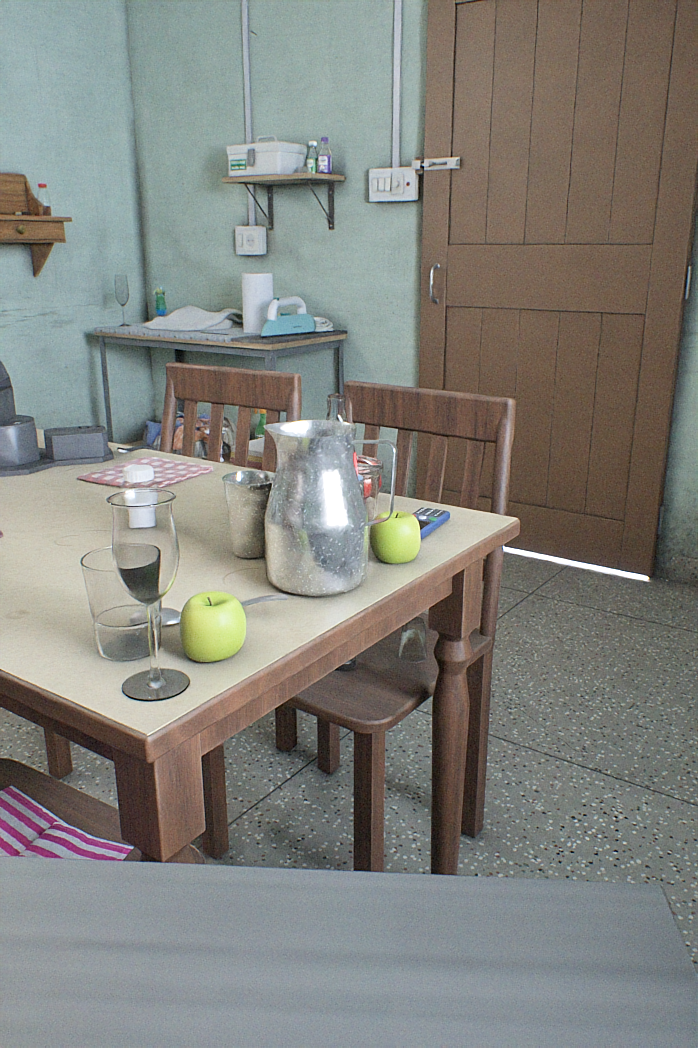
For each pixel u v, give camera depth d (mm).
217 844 1687
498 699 2292
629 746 2077
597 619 2778
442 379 3372
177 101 3836
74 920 544
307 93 3449
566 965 509
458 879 578
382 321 3516
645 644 2605
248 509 1114
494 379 3255
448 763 1394
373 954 517
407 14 3130
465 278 3210
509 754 2045
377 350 3565
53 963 511
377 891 568
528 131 2950
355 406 1761
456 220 3182
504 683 2375
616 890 568
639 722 2181
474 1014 477
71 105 3727
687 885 1627
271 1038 463
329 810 1844
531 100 2919
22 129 3562
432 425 1661
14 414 1648
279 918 545
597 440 3085
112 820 1116
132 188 4065
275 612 978
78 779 1952
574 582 3081
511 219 3062
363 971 505
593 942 526
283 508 998
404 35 3156
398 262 3405
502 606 2879
